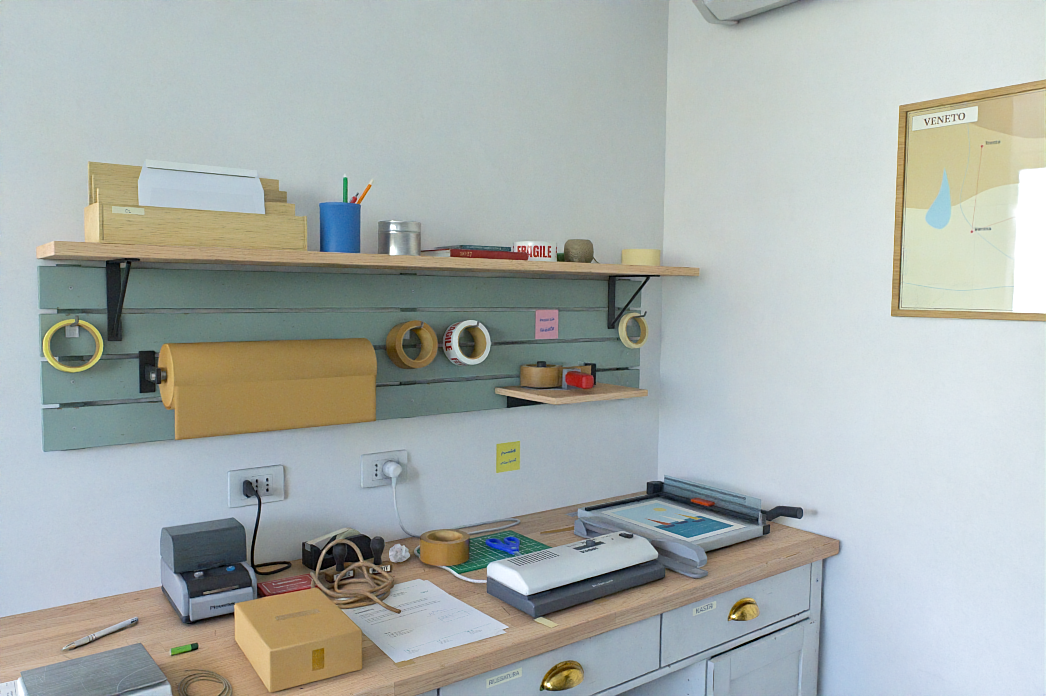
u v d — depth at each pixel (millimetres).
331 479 1779
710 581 1637
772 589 1819
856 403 1893
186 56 1543
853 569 1911
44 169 1412
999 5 1615
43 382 1407
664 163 2355
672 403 2361
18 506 1419
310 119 1700
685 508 2078
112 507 1512
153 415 1520
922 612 1779
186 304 1544
